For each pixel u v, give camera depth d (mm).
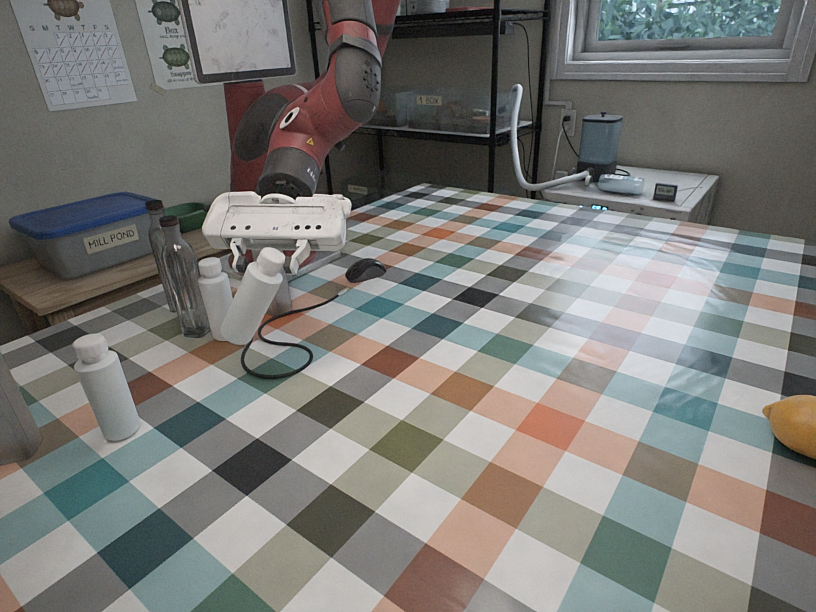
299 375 811
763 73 1801
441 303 1015
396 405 736
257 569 512
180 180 2109
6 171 1639
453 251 1262
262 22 1024
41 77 1649
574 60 2232
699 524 541
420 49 2600
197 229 1941
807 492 573
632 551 515
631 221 1414
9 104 1602
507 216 1493
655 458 626
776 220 1960
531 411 713
